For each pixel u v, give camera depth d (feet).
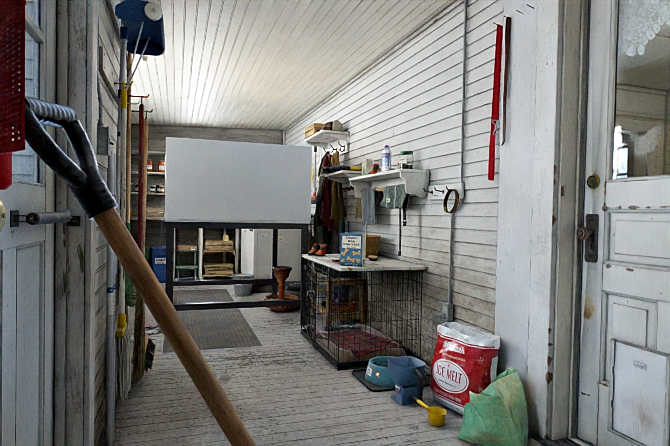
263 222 12.824
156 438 6.540
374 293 12.733
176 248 22.097
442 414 7.032
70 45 4.983
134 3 6.476
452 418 7.383
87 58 5.055
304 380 8.925
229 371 9.346
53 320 4.959
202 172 12.261
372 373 8.838
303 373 9.311
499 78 7.769
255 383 8.717
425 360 10.103
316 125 15.356
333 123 14.611
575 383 6.711
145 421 7.059
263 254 18.517
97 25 5.341
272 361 10.025
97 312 6.001
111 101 7.033
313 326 10.201
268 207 12.837
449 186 9.160
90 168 2.191
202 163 12.255
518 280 7.278
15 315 3.787
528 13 7.140
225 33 10.583
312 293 10.676
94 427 5.879
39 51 4.560
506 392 6.592
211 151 12.319
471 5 8.699
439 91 9.701
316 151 17.758
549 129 6.678
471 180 8.617
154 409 7.490
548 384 6.662
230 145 12.470
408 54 11.023
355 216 13.443
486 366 7.267
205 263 21.971
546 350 6.681
